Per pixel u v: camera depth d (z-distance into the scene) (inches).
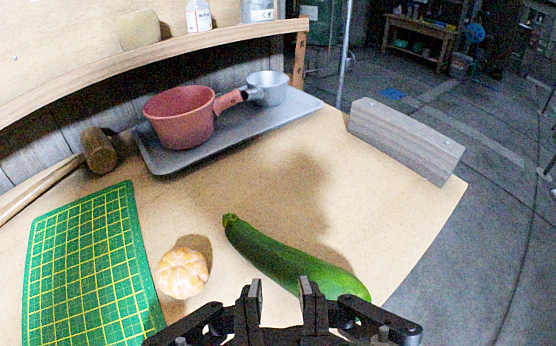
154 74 19.80
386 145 16.97
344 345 3.52
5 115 8.84
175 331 4.00
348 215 13.29
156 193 14.50
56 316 7.93
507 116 94.71
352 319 5.07
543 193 54.57
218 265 11.07
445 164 13.68
